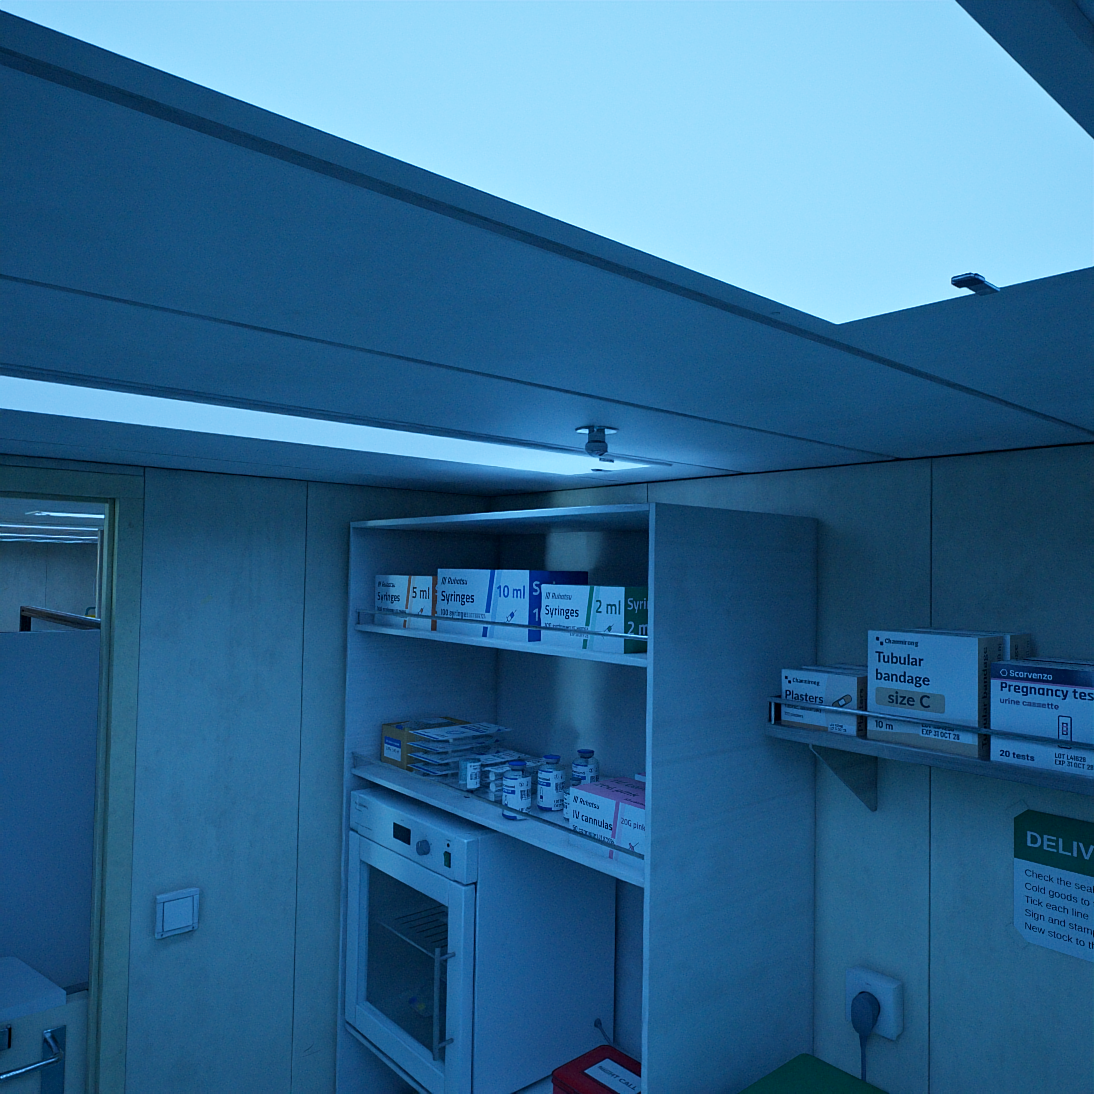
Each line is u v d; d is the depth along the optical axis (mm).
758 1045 1385
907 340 698
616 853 1328
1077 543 1208
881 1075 1398
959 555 1331
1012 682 1065
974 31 297
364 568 1946
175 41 311
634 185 420
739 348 734
